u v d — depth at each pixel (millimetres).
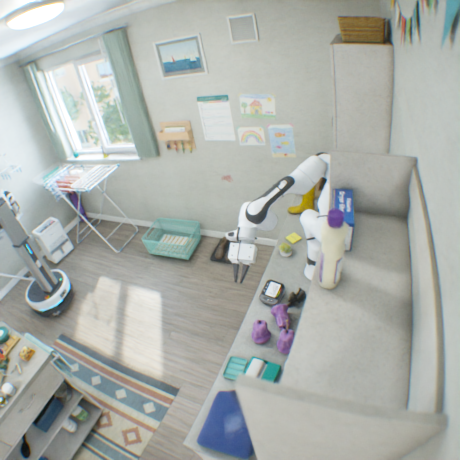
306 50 1980
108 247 3865
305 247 1905
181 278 3190
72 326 2903
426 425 268
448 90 435
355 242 823
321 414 346
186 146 2996
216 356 2392
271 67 2180
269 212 1288
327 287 712
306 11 1795
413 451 331
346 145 1591
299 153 2537
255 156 2749
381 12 1545
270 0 1846
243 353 1414
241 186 3027
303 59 2033
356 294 685
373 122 1440
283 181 1276
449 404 276
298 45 1981
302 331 644
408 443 316
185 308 2862
